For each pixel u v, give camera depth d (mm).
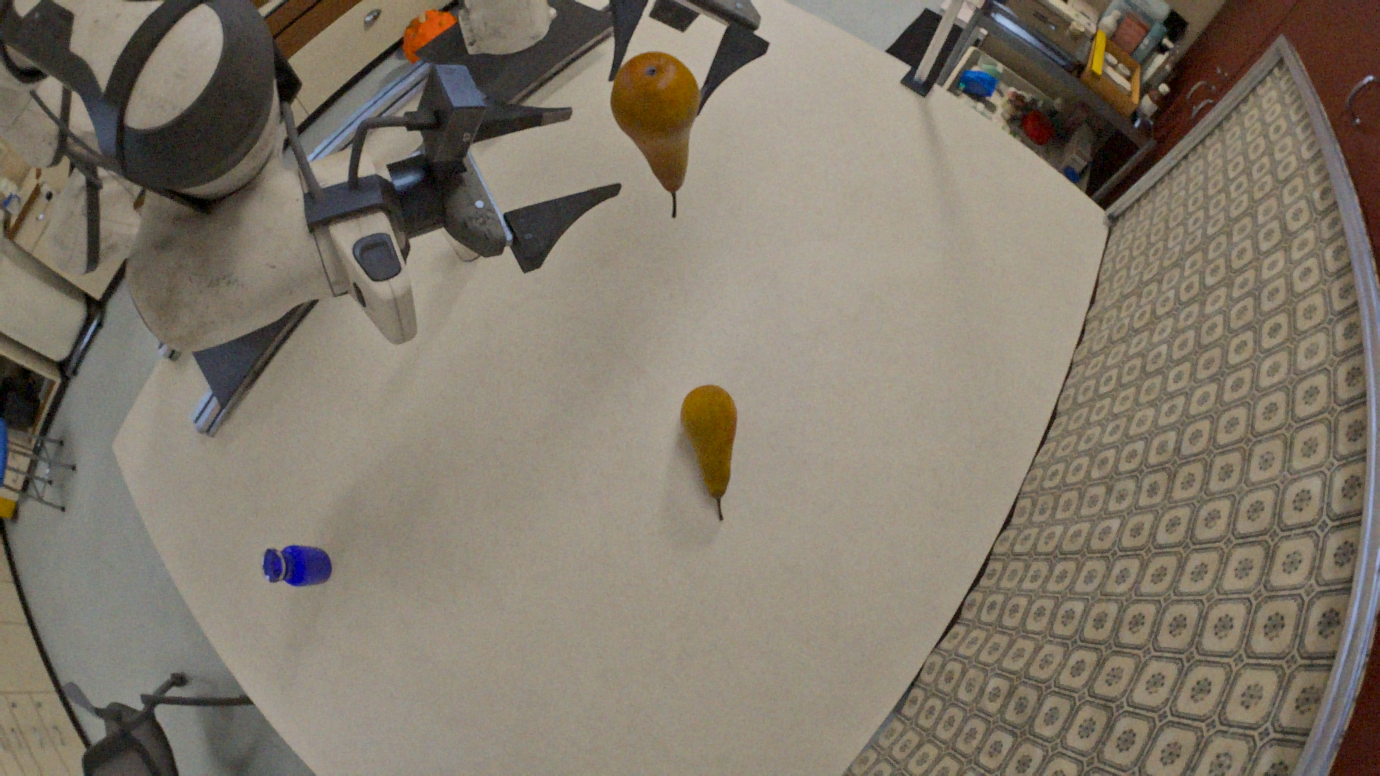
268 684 509
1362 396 170
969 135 897
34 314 1046
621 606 605
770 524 649
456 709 540
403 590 587
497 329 712
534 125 382
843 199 817
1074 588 438
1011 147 899
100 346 1471
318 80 1746
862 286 767
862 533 650
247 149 188
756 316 740
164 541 551
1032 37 1123
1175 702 222
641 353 713
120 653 1041
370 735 510
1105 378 623
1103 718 278
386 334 290
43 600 974
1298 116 320
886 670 590
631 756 539
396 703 532
